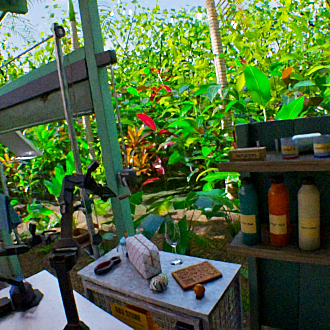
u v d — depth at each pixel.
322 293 1.071
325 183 0.994
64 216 1.032
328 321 1.072
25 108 2.236
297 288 1.133
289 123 1.029
